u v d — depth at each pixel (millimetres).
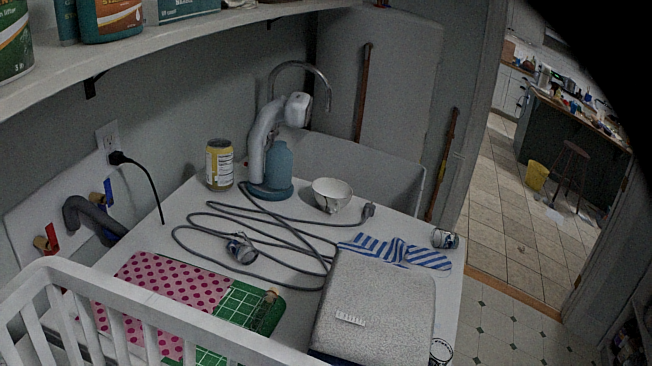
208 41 945
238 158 1406
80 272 422
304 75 1647
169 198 997
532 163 2978
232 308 763
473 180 2997
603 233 1534
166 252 871
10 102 280
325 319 554
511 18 3240
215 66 1030
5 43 272
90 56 332
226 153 919
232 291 789
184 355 410
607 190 2772
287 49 1381
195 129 1093
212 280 806
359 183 1561
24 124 620
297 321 744
